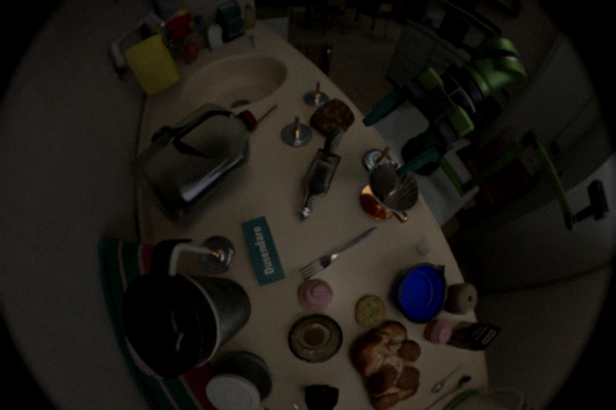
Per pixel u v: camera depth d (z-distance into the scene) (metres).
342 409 0.264
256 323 0.339
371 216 0.424
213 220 0.413
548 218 0.388
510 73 0.092
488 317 0.641
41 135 0.089
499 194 0.969
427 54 1.311
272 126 0.515
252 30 0.825
